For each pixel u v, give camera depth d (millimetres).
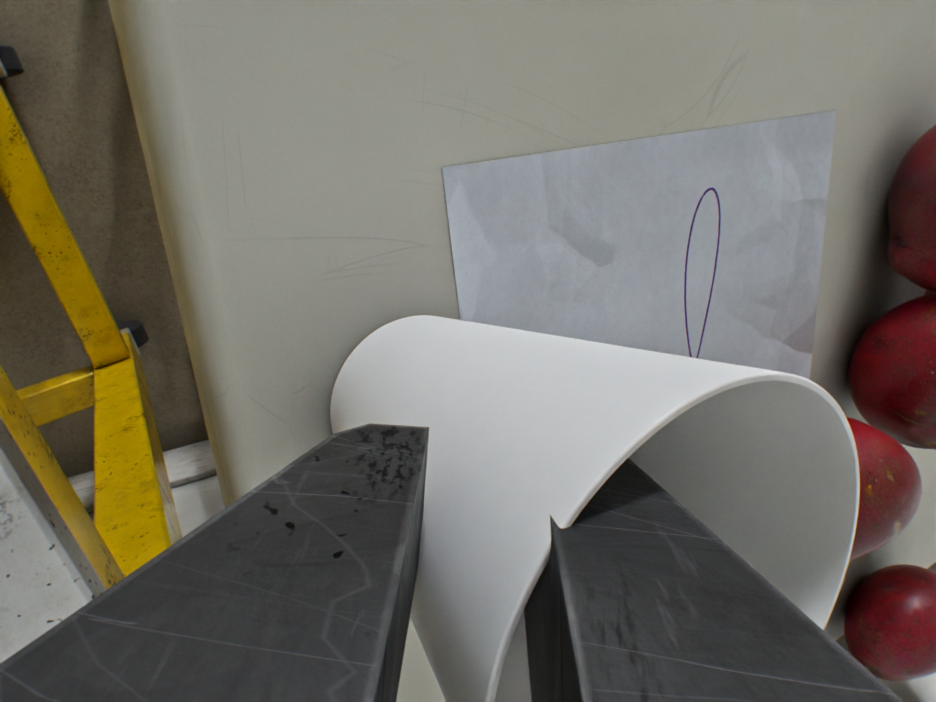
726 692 56
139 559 316
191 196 153
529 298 216
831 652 62
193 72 146
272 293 169
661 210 240
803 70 264
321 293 176
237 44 149
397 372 149
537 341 131
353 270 179
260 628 58
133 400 520
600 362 108
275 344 173
